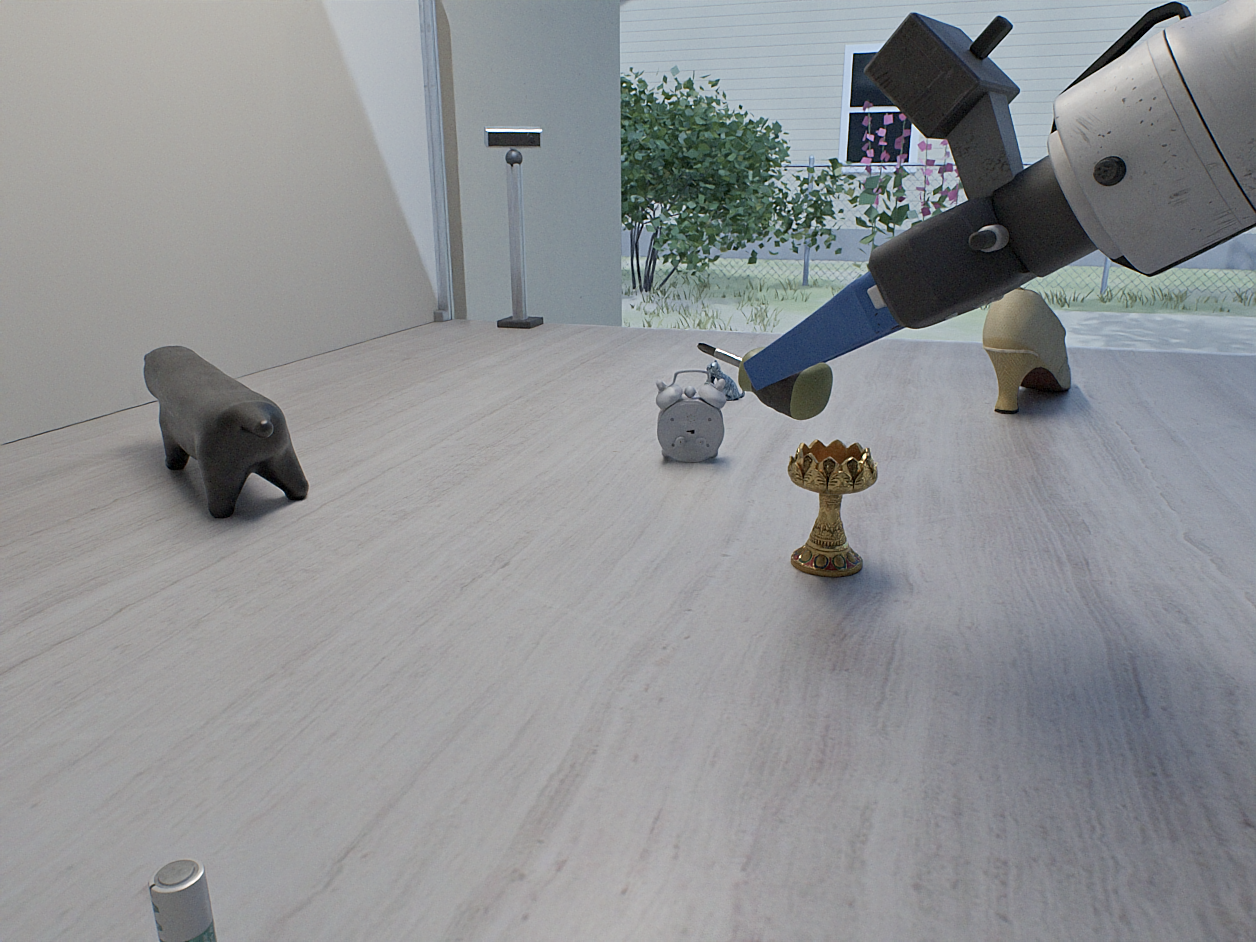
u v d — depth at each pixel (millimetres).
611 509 702
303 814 366
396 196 1485
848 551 591
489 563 605
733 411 995
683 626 518
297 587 570
